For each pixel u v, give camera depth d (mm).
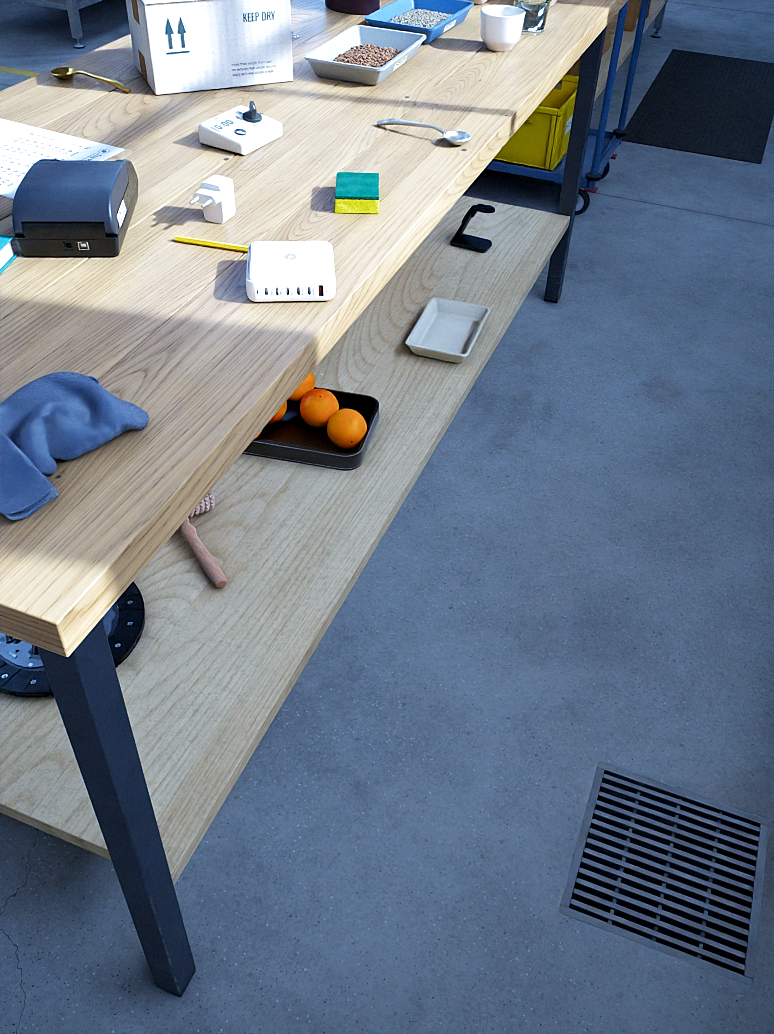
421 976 1384
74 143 1360
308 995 1359
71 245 1086
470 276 2421
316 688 1773
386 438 1892
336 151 1371
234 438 869
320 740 1686
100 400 824
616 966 1403
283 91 1562
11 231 1145
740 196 3578
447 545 2078
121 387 903
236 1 1484
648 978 1391
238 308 1022
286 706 1740
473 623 1908
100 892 1464
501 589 1982
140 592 1523
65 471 806
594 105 4309
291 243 1076
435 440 1898
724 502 2218
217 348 960
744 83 4588
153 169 1301
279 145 1381
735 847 1567
